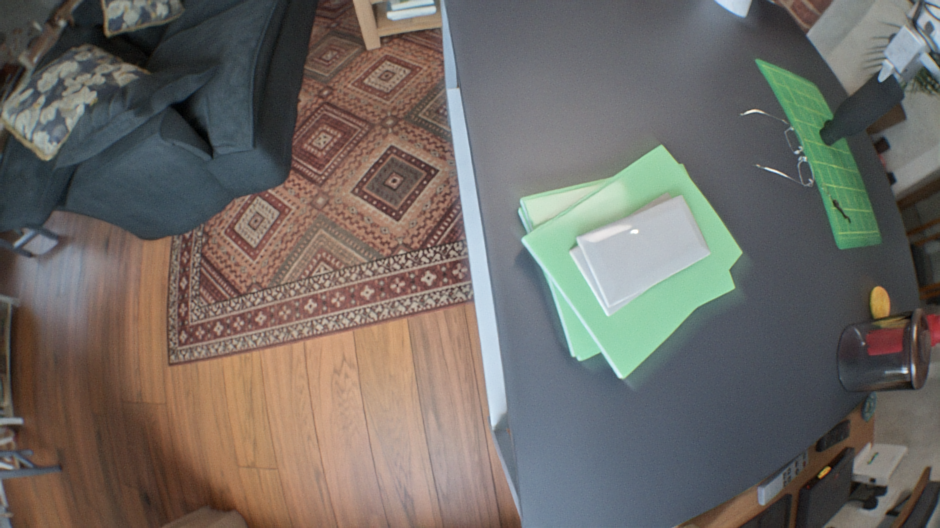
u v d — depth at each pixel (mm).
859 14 481
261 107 1021
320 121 1303
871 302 323
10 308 1033
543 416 308
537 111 397
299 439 991
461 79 411
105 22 630
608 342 299
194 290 1112
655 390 312
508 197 366
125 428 939
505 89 406
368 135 1278
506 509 940
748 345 322
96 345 1031
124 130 538
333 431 1003
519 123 392
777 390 305
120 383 994
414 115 1302
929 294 774
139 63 910
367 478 964
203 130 922
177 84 670
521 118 394
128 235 1184
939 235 678
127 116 499
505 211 361
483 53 425
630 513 277
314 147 1268
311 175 1233
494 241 353
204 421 986
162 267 1142
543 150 382
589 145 385
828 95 472
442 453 992
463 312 1110
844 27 603
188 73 712
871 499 277
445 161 1245
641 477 288
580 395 313
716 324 329
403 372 1059
